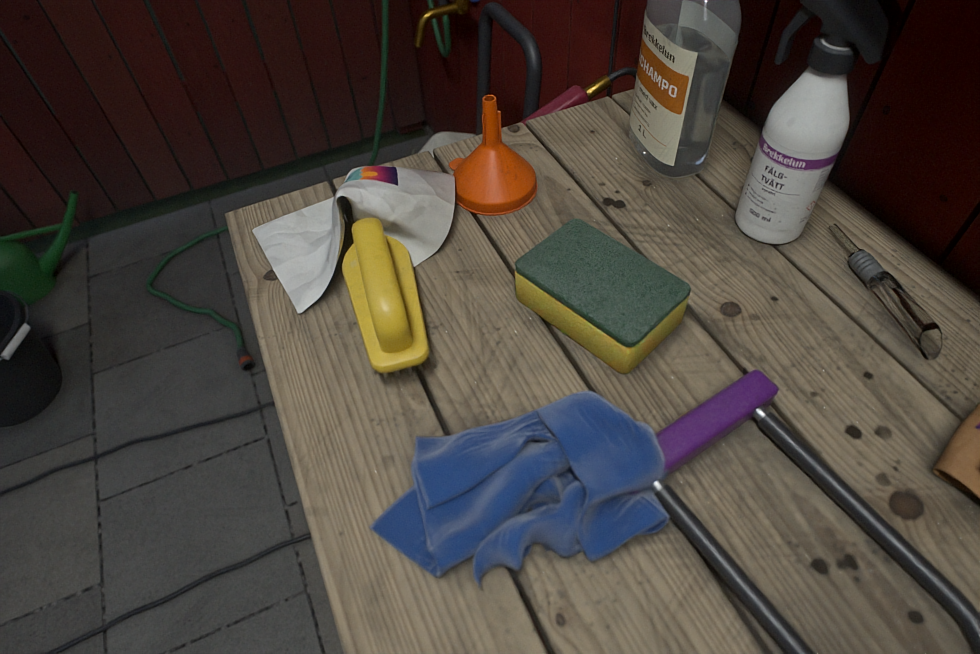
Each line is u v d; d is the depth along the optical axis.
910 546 0.397
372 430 0.488
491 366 0.522
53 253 1.787
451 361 0.527
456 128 1.910
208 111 1.867
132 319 1.751
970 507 0.427
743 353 0.519
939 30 0.512
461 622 0.396
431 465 0.446
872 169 0.619
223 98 1.859
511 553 0.397
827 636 0.381
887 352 0.519
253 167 2.061
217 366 1.633
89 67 1.649
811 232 0.606
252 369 1.621
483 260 0.601
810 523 0.426
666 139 0.633
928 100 0.542
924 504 0.430
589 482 0.404
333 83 1.972
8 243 1.712
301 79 1.920
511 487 0.416
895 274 0.567
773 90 0.701
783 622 0.372
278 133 2.014
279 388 0.517
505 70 1.395
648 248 0.601
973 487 0.418
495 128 0.605
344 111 2.057
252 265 0.611
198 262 1.887
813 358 0.512
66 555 1.326
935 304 0.542
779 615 0.375
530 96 0.935
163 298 1.798
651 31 0.595
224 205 2.055
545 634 0.393
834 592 0.397
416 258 0.602
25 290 1.769
